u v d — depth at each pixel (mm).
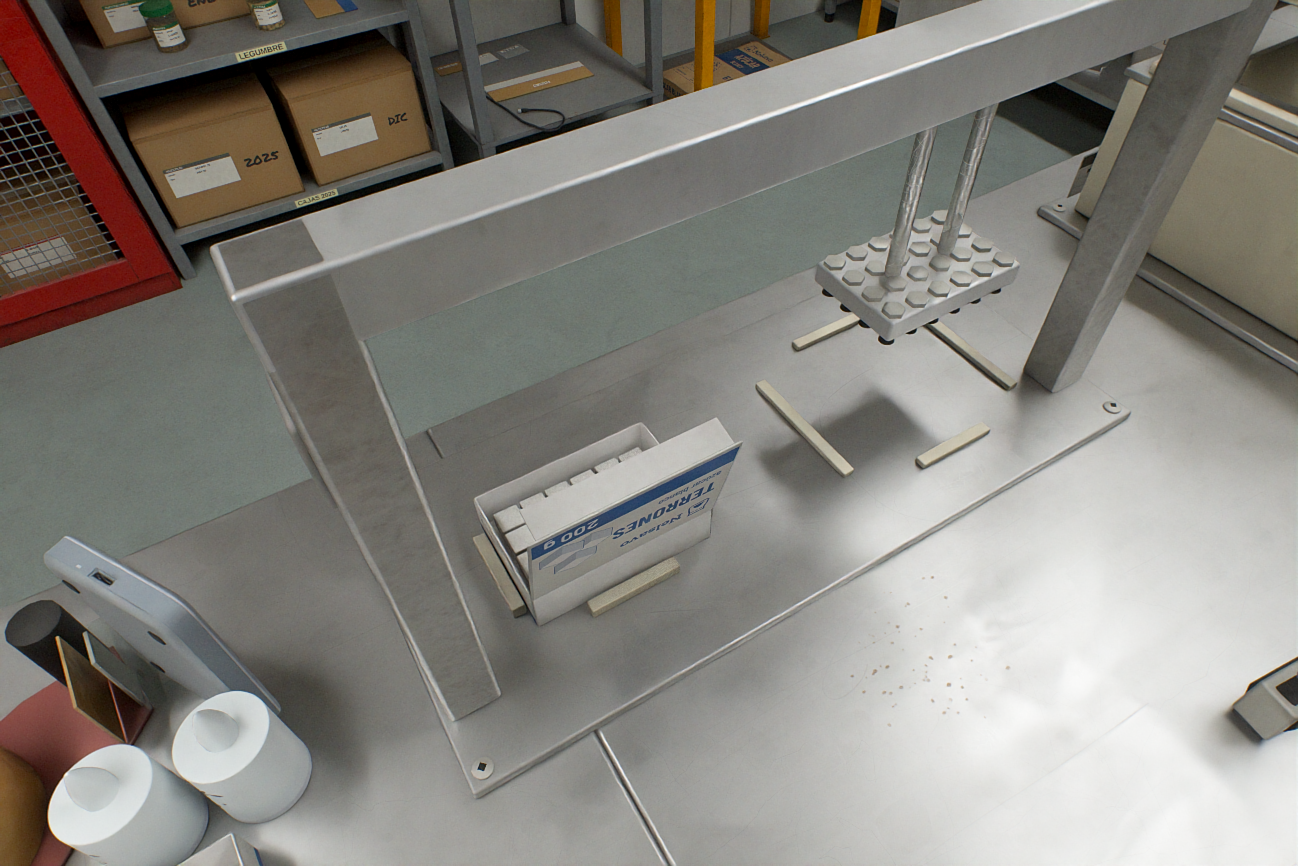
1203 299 649
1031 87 341
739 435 569
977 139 457
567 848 405
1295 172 569
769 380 604
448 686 411
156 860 390
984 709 445
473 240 248
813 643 473
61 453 1725
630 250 2136
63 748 442
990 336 628
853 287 498
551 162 261
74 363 1909
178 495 1642
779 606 481
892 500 529
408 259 241
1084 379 595
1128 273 516
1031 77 337
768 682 459
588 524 395
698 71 2284
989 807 412
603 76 2322
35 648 429
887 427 570
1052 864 394
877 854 399
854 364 612
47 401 1829
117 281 1972
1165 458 555
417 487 306
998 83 329
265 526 539
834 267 508
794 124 286
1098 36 343
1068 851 398
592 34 2683
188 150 1941
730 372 611
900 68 297
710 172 280
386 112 2125
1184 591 489
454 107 2227
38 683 471
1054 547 512
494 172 258
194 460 1702
